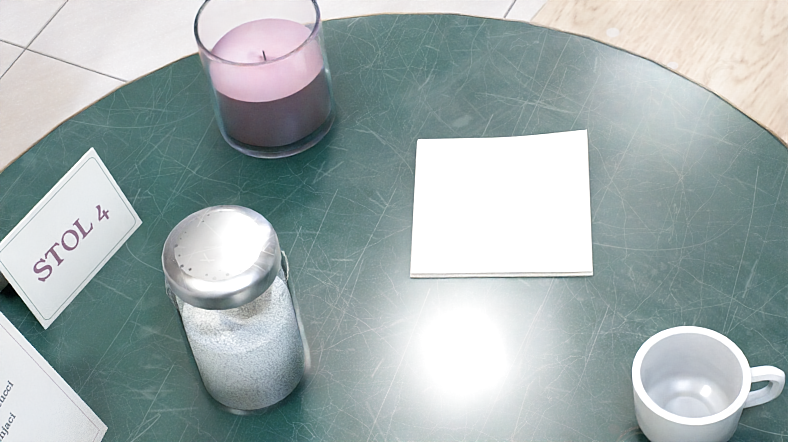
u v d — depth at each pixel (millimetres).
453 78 1034
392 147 1000
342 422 875
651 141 984
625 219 947
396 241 952
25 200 1001
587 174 966
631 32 1454
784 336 884
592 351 890
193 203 986
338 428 873
